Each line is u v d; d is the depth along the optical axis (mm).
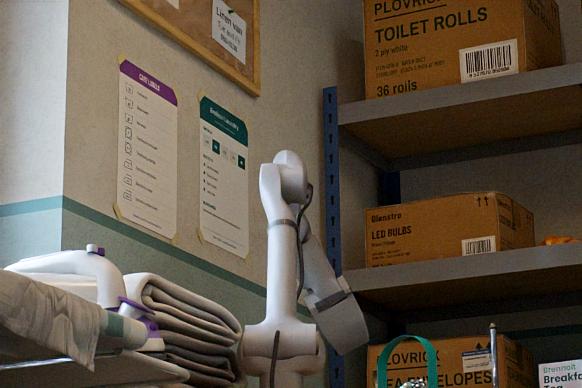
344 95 3635
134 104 2666
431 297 3518
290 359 2115
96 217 2496
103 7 2617
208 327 2175
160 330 2052
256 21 3173
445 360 3217
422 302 3569
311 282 2614
